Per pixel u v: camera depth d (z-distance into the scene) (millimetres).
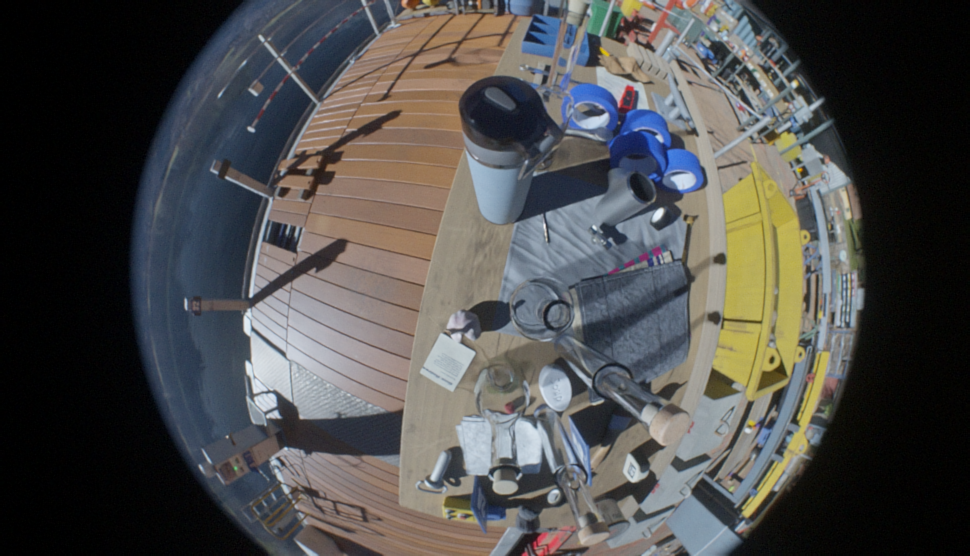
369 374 1129
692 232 398
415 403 363
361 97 1347
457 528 969
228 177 703
